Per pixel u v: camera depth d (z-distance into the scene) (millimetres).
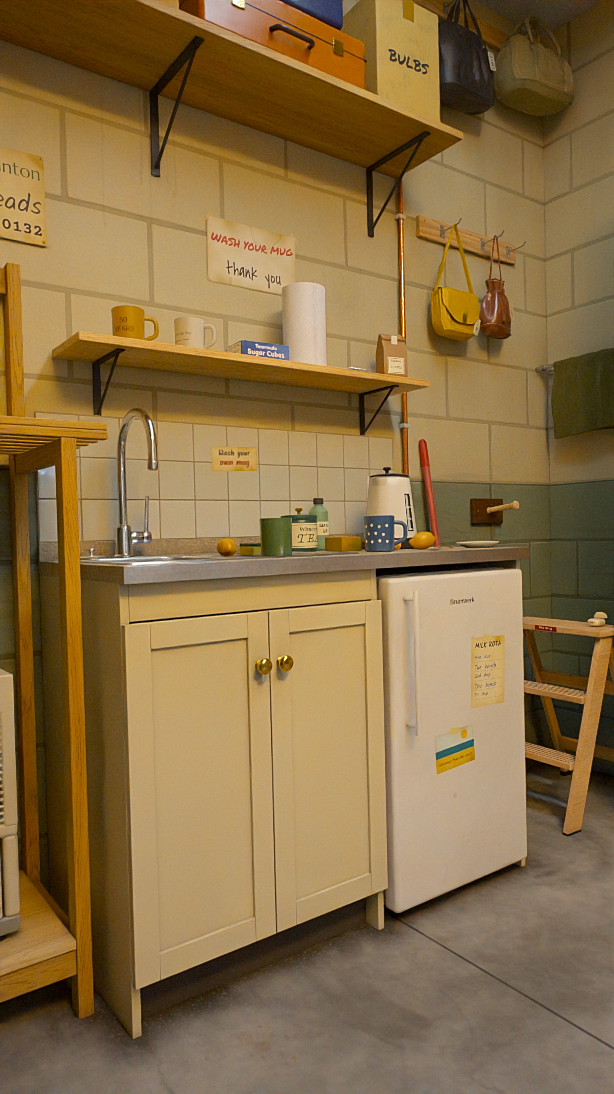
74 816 1456
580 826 2305
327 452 2312
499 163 2805
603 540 2800
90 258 1881
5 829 1447
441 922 1793
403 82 2130
